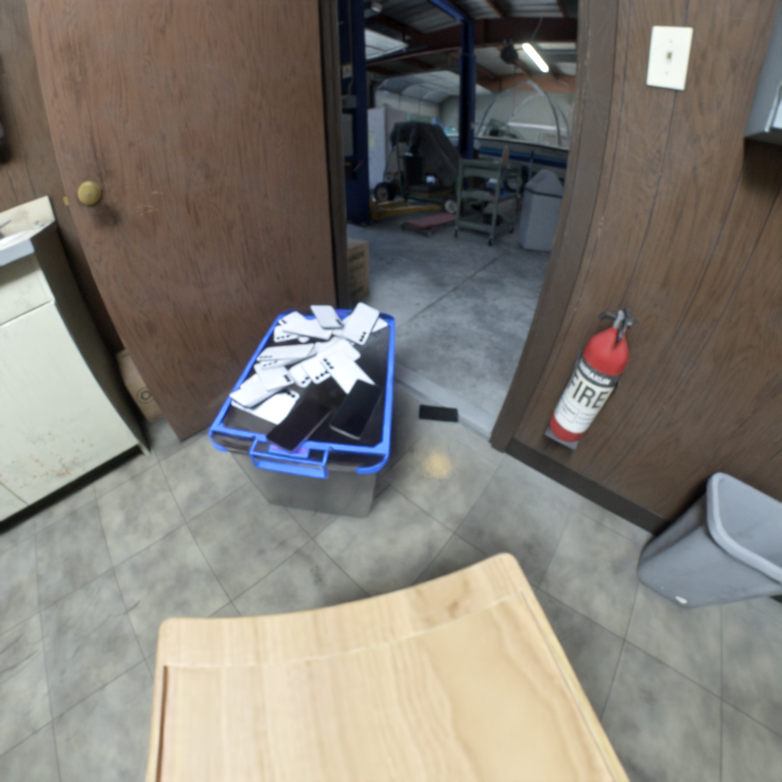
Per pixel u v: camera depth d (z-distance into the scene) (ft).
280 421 2.130
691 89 0.875
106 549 2.067
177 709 0.450
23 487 1.915
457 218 10.028
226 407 2.310
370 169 18.059
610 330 1.711
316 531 2.544
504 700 0.481
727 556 0.908
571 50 10.615
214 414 3.644
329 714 0.497
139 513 2.503
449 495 2.807
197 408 3.424
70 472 2.346
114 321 2.389
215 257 2.945
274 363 2.664
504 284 7.023
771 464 0.992
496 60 22.256
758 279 0.941
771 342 0.940
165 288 2.673
